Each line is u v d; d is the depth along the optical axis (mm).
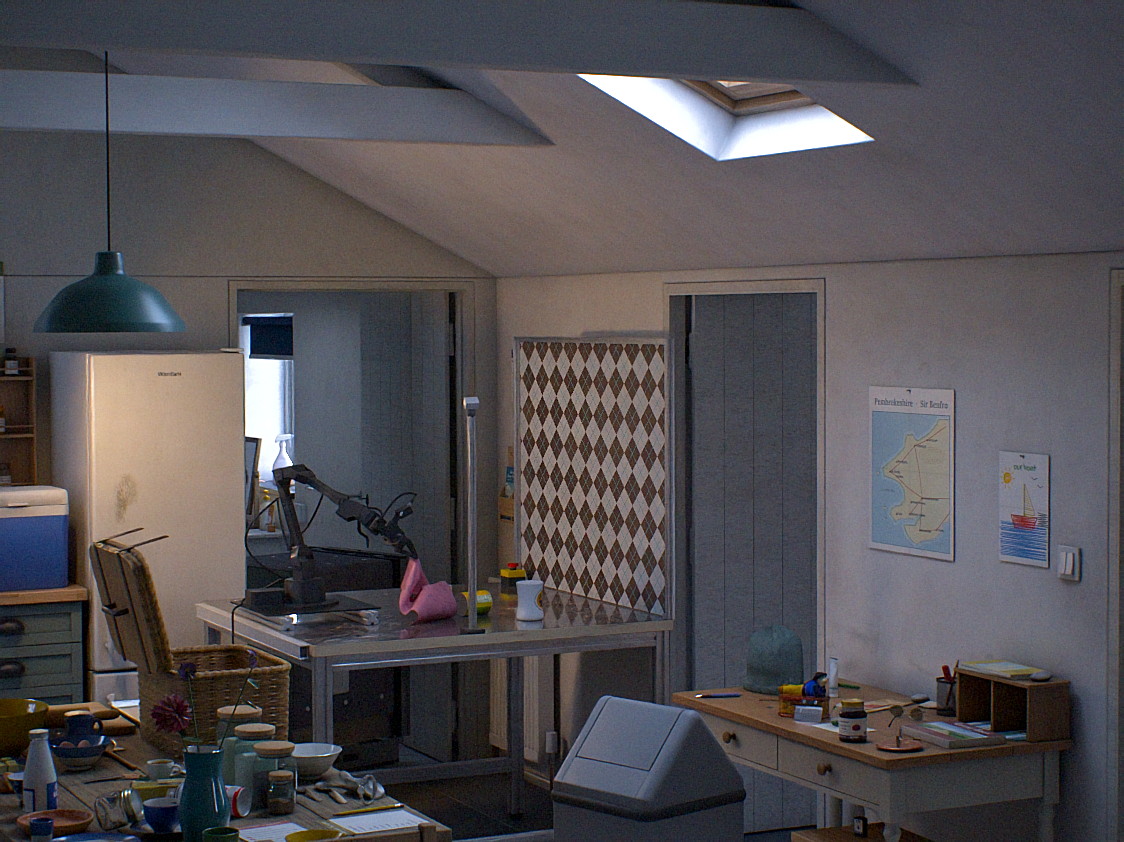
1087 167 5093
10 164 8041
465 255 8775
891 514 6444
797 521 7852
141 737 5717
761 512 7784
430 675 9182
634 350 7254
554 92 6248
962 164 5420
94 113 6115
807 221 6411
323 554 9248
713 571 7707
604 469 7470
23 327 8083
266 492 11298
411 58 4489
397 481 9462
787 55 4882
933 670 6283
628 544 7324
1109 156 4974
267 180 8474
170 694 5444
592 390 7537
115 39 4219
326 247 8589
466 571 8930
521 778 8084
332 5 4410
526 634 6831
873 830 5950
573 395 7670
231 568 7790
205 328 8387
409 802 8367
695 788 5524
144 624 5360
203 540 7741
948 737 5622
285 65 7181
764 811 7835
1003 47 4645
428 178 7824
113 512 7596
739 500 7743
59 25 4171
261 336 11787
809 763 5835
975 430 6080
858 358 6588
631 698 7946
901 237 6183
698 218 6861
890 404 6436
